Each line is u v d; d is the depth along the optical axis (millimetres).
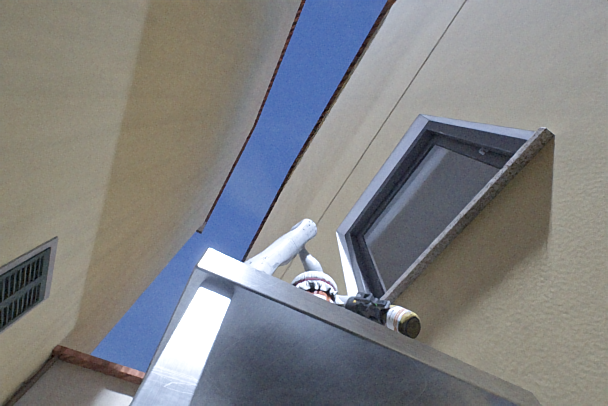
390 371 348
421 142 1436
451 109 1129
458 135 1108
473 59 1161
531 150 646
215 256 301
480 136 977
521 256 566
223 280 282
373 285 1263
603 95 569
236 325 313
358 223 1668
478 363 542
